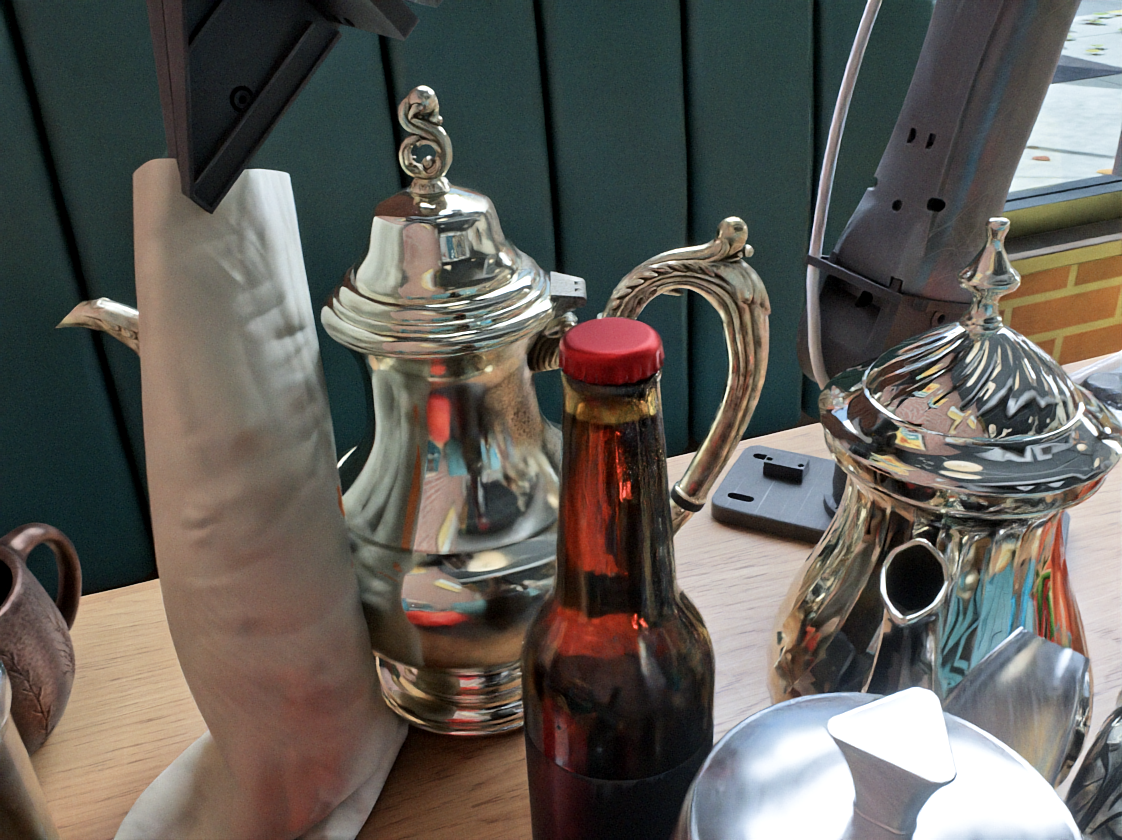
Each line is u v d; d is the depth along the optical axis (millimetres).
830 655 368
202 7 319
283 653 385
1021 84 478
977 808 214
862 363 379
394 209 401
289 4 335
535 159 992
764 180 1080
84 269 899
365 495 443
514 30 947
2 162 848
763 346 438
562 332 434
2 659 439
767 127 1060
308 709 394
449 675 490
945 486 313
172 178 338
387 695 500
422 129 397
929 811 213
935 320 516
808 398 1225
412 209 398
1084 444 321
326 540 387
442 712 483
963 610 341
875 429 333
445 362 398
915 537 340
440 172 403
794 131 1071
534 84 971
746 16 1015
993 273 318
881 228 515
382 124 937
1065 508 318
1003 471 312
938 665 300
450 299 398
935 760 197
